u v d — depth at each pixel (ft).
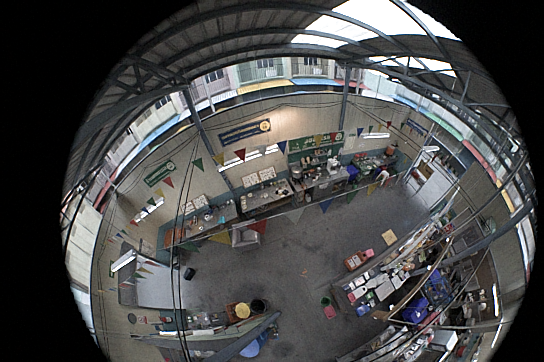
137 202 6.379
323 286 10.546
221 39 1.358
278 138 9.613
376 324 8.232
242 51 2.951
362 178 15.576
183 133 5.667
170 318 6.007
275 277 11.074
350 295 7.452
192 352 4.729
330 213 14.244
